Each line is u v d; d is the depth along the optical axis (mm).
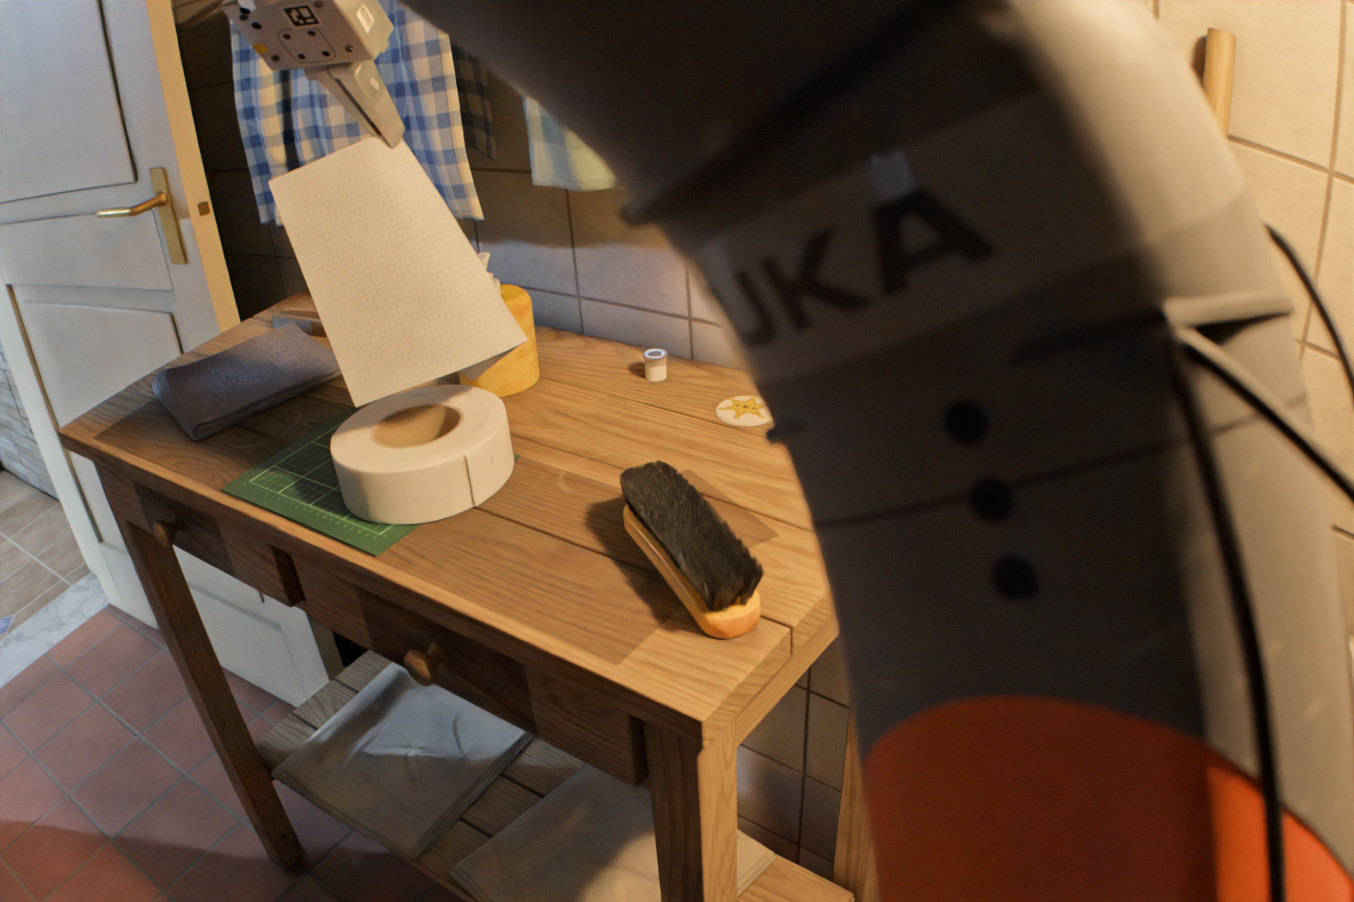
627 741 755
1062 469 171
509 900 1329
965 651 196
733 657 698
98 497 1989
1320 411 653
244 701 2028
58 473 2046
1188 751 171
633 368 1030
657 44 156
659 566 762
